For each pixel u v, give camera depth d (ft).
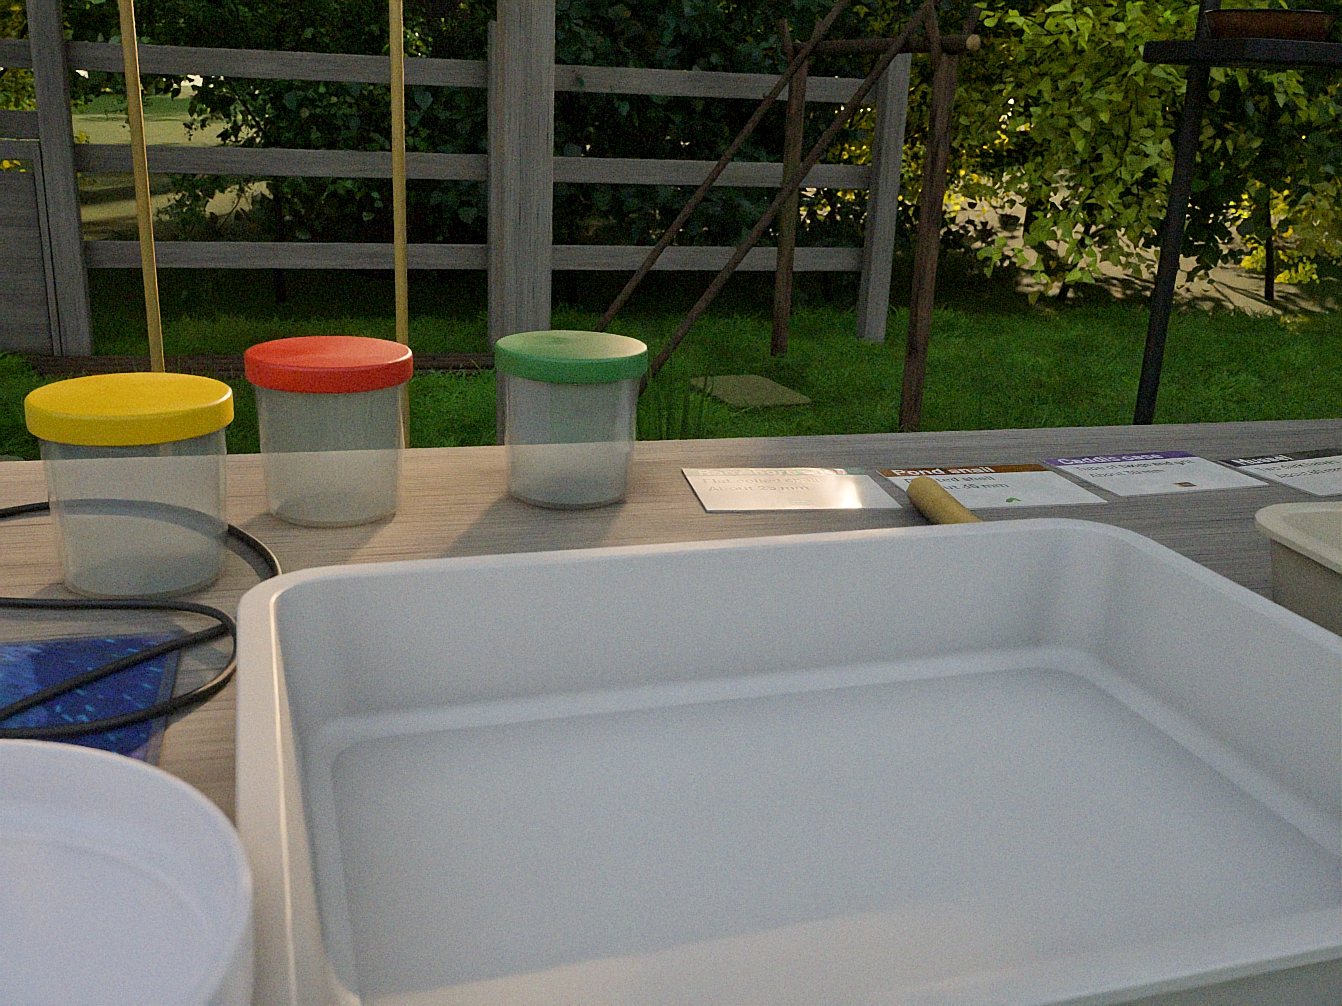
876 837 1.206
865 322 16.795
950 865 1.167
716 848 1.178
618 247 15.892
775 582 1.484
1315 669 1.275
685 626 1.459
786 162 15.142
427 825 1.194
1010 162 21.645
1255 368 16.281
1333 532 1.711
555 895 1.099
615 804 1.243
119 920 0.826
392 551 1.915
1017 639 1.598
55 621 1.626
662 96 16.301
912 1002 0.739
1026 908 1.110
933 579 1.548
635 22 16.226
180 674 1.498
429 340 15.596
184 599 1.710
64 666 1.496
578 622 1.419
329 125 16.631
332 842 1.156
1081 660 1.588
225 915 0.756
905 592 1.539
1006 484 2.373
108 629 1.609
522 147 5.801
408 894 1.092
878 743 1.382
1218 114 19.644
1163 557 1.492
